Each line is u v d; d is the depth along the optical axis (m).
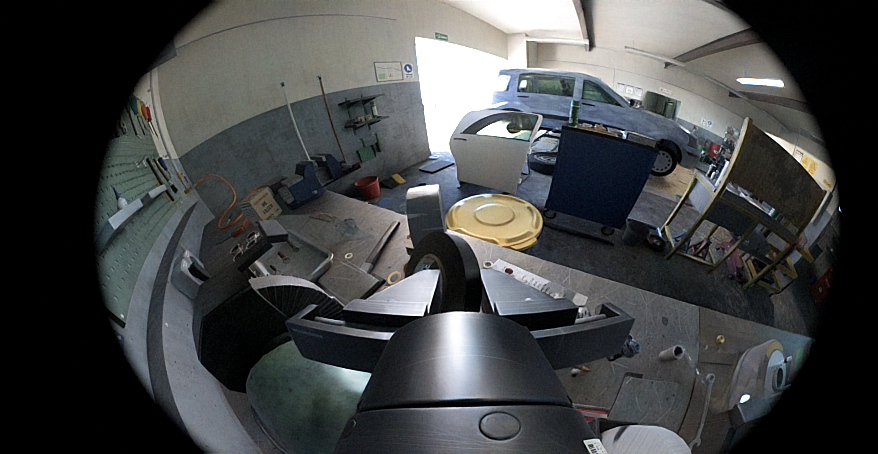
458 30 2.109
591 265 1.354
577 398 0.164
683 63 1.414
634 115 1.883
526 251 0.969
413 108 2.478
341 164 0.711
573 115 1.173
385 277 0.351
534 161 2.541
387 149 2.475
